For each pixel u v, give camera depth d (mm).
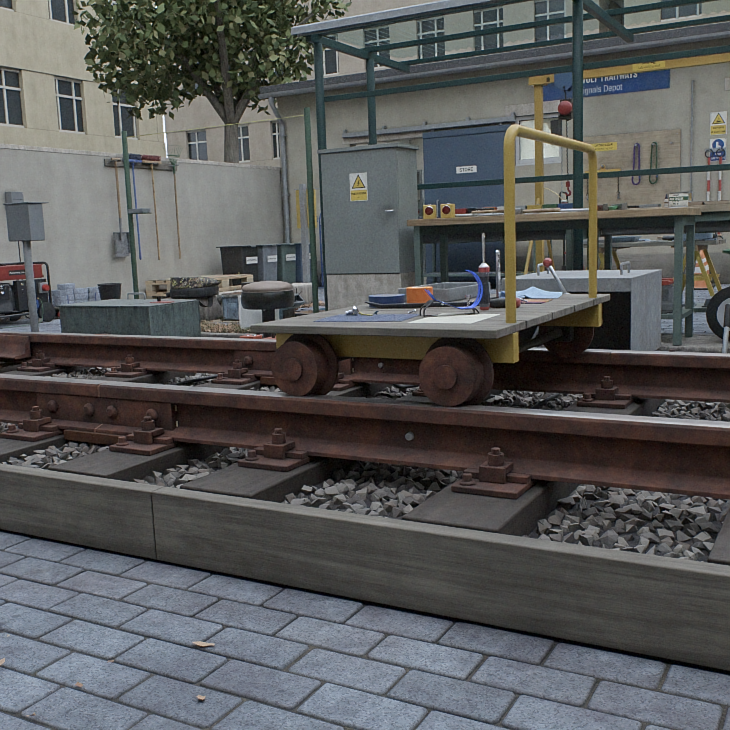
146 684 1525
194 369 3893
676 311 5173
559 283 3130
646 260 11123
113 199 10550
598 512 2069
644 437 1928
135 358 4121
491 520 1826
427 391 2188
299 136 13329
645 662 1534
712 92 10457
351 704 1434
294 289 9605
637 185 11020
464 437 2172
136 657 1624
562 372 3123
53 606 1878
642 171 5758
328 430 2366
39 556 2173
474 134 11931
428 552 1741
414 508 1927
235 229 12655
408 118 12415
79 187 10080
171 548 2083
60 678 1556
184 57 16292
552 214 5406
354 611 1791
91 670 1581
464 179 12098
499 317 2361
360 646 1636
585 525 1965
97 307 5095
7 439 2772
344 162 6093
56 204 9799
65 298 9448
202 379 4004
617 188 11144
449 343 2203
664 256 11009
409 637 1671
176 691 1498
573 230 6006
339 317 2519
